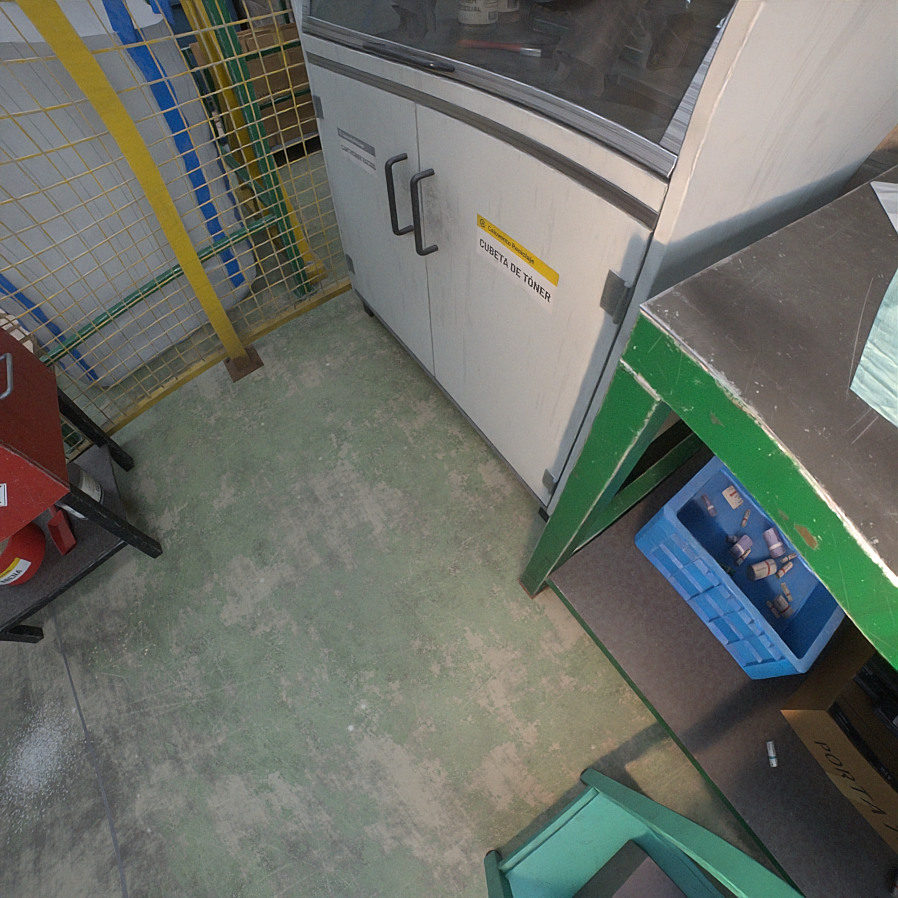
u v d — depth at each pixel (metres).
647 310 0.324
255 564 1.116
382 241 0.984
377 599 1.079
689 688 0.782
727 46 0.238
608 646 0.829
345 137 0.814
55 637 1.005
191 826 0.816
